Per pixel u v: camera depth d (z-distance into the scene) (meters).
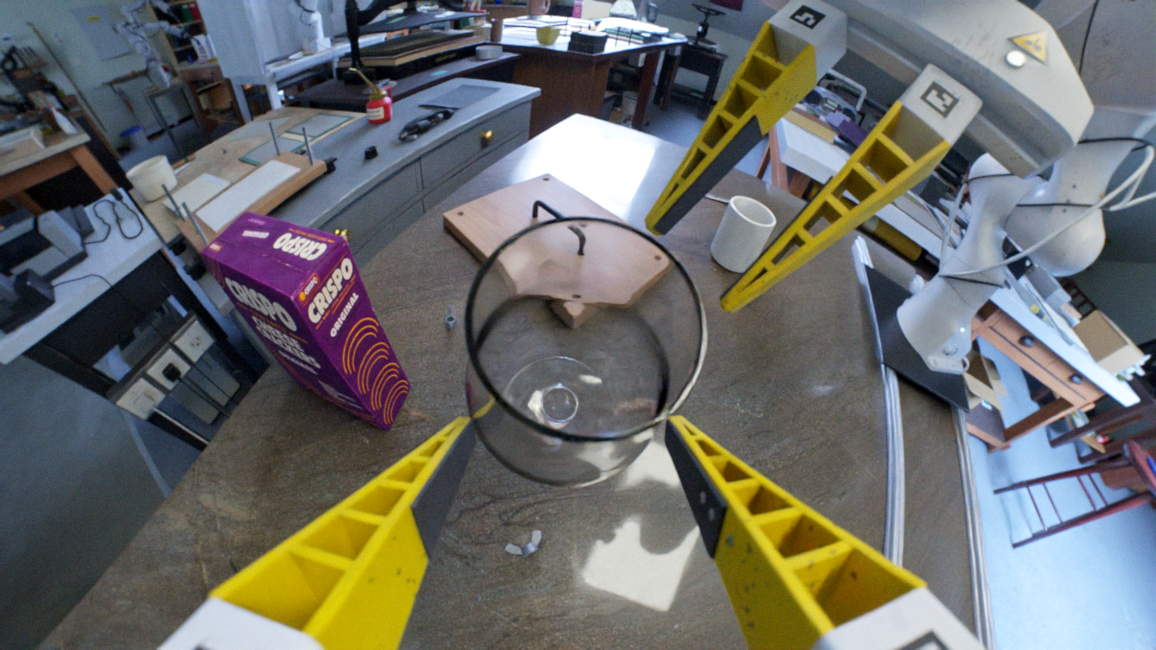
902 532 0.297
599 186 0.683
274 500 0.247
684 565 0.295
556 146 0.776
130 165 1.861
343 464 0.298
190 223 0.378
